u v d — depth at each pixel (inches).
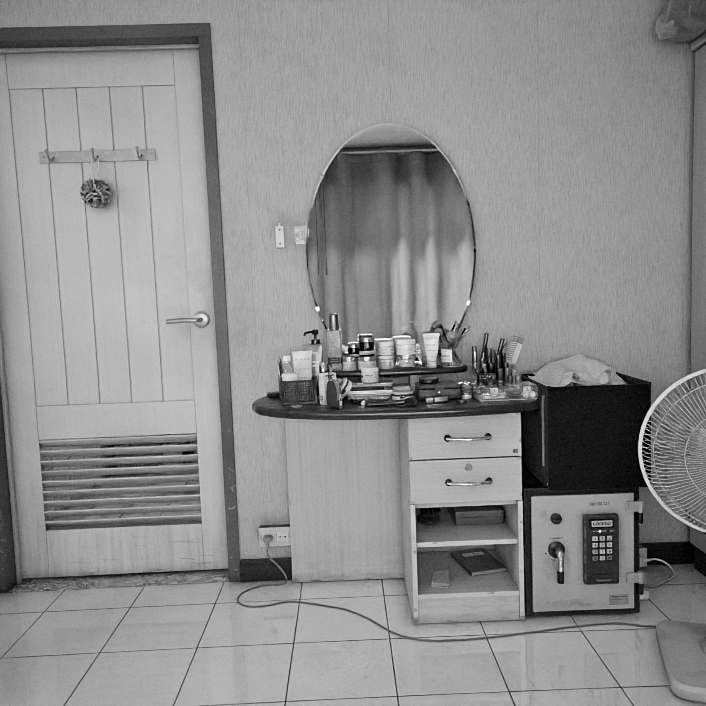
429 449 84.44
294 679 75.72
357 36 95.22
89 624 90.51
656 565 102.45
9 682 77.66
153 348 102.46
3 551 100.92
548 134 96.91
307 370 90.27
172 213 100.66
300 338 99.00
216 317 98.27
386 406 84.20
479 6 95.13
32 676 78.66
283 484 100.97
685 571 100.07
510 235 98.14
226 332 98.49
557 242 98.35
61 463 104.09
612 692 71.37
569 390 83.66
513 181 97.43
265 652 81.61
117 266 101.24
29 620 92.43
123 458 103.74
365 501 99.57
